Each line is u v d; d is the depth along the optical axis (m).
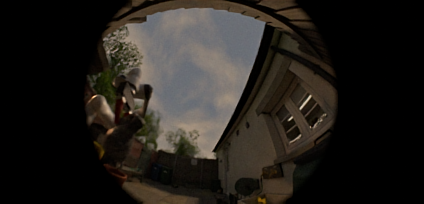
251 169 1.119
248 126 1.642
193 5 0.316
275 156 0.734
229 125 2.441
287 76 0.811
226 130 2.673
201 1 0.227
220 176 2.817
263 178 0.725
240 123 2.132
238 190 0.803
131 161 1.477
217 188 2.273
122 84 0.200
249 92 1.570
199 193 1.882
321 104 0.383
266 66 1.160
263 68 1.191
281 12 0.157
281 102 1.055
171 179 2.666
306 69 0.475
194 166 3.452
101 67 0.067
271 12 0.205
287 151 0.714
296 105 0.759
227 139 3.042
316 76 0.363
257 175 0.899
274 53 0.981
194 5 0.318
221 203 0.731
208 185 2.734
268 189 0.544
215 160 3.844
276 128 1.058
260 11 0.213
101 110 0.224
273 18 0.223
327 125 0.265
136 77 0.300
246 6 0.212
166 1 0.187
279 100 1.100
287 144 0.761
